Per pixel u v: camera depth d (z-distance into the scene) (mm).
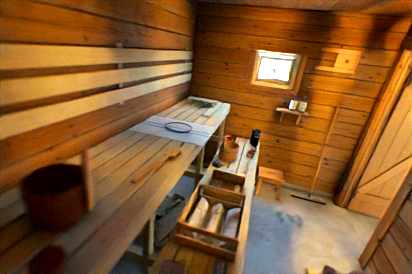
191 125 1987
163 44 2063
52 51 991
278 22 2487
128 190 1047
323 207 2839
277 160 3060
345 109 2598
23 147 1005
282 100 2763
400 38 2231
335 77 2516
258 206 2713
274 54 2607
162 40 2028
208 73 2936
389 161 2494
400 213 1742
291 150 2969
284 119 2838
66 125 1207
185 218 1435
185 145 1583
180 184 2958
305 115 2632
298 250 2161
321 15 2349
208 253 1283
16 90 882
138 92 1746
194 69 2942
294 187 3130
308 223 2531
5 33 843
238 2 2417
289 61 2633
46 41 1001
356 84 2479
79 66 1205
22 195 729
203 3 2619
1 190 954
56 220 776
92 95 1288
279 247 2169
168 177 1186
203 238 1325
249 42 2638
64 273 657
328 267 1490
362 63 2397
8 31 851
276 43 2561
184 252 1281
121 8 1420
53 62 1007
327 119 2708
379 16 2207
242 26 2600
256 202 2782
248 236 2255
